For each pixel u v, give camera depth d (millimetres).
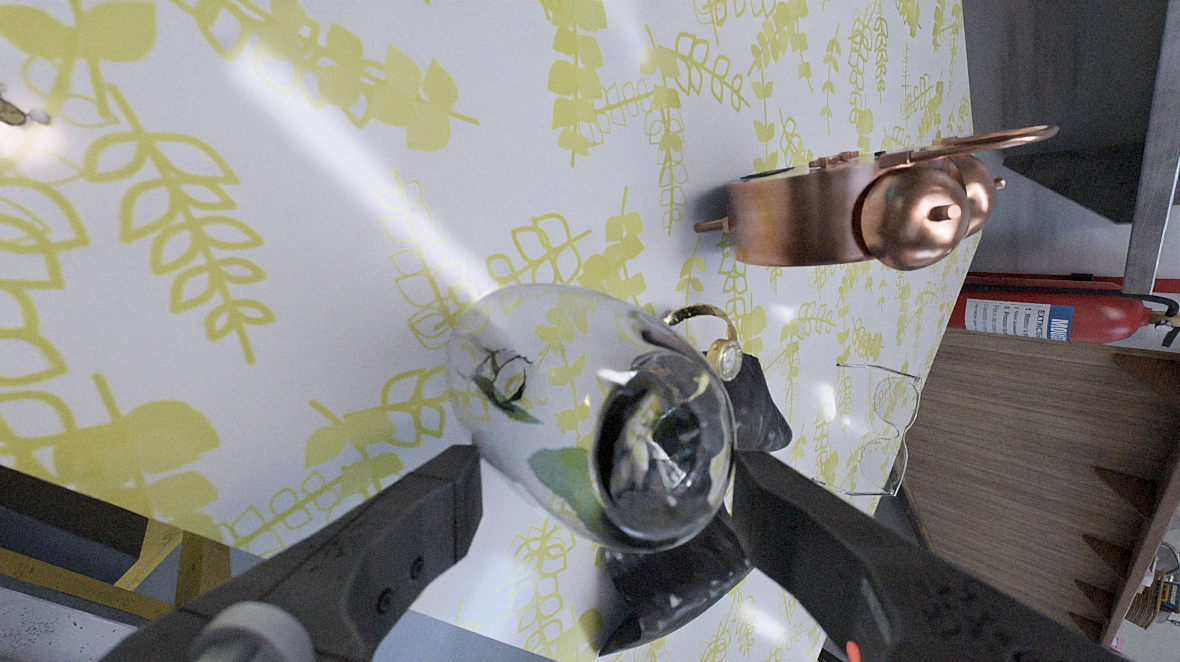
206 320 152
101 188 133
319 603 83
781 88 347
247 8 148
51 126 126
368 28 170
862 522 105
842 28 393
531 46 213
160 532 609
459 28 191
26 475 511
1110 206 871
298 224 165
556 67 223
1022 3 847
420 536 116
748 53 316
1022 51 903
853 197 224
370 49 172
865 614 91
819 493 117
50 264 129
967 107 647
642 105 261
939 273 671
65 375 134
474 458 139
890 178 212
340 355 180
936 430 2293
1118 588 2459
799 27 351
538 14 213
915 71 509
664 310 297
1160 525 1626
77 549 488
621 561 290
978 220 239
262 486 169
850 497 563
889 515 3238
